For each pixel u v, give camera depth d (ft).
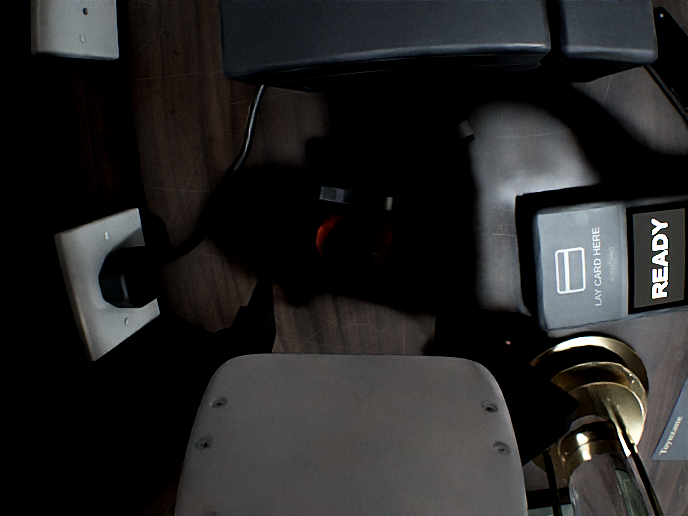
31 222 0.785
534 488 1.175
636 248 0.851
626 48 0.516
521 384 0.561
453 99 0.949
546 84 0.893
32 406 0.911
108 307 0.968
